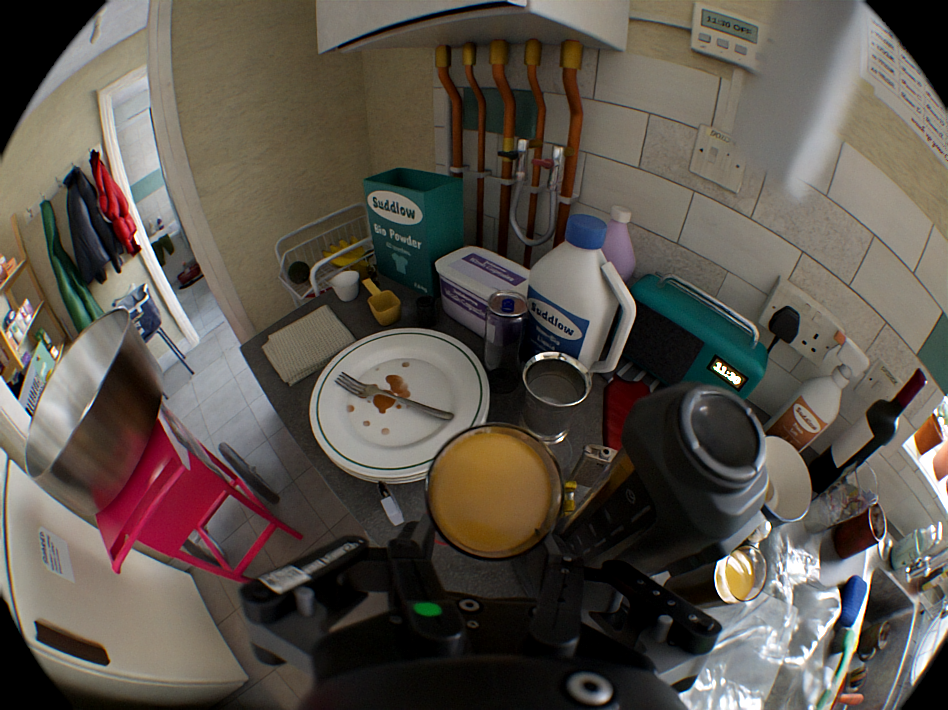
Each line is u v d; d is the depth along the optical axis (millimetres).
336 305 672
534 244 591
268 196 702
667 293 469
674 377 498
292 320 641
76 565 256
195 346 1863
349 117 733
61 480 209
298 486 1299
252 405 1567
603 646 62
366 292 702
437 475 157
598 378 555
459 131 591
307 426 476
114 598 344
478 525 150
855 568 262
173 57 229
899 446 260
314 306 672
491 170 643
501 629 70
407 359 539
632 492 114
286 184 724
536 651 56
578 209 576
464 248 624
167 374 1682
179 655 442
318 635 60
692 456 79
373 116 756
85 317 899
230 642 775
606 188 511
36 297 524
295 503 1246
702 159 358
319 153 742
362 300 683
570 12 209
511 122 507
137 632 342
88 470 274
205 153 484
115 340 513
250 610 55
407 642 59
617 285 365
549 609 70
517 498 156
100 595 290
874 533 243
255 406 1564
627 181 476
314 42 485
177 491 567
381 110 723
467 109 572
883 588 215
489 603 83
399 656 55
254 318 870
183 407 1517
